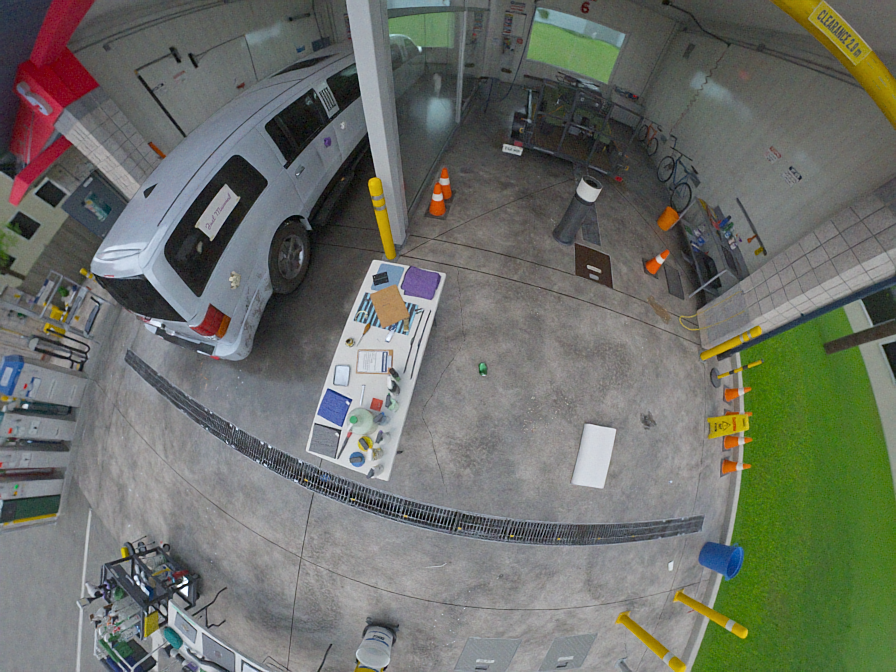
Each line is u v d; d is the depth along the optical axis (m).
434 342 2.615
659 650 0.852
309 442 1.583
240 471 2.099
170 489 1.875
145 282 0.980
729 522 1.692
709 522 1.835
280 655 1.276
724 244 2.284
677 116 3.009
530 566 1.892
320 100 1.924
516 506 2.116
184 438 2.137
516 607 1.715
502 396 2.455
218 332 1.598
